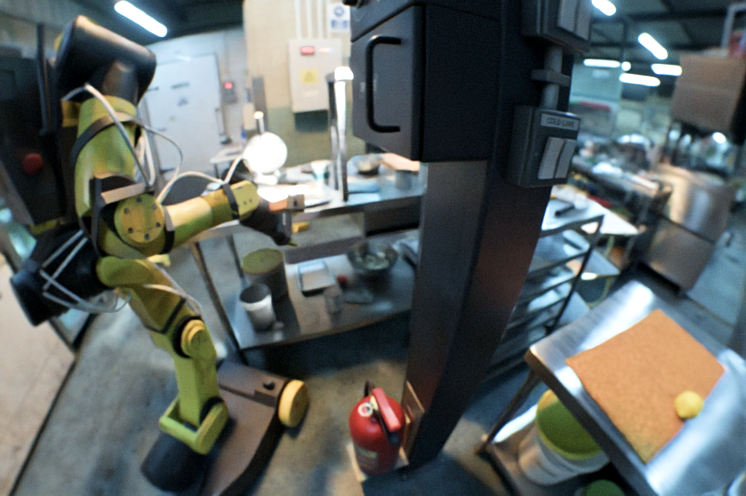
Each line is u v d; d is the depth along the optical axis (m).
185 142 3.239
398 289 1.525
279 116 2.272
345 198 0.971
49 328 0.977
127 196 0.276
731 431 0.243
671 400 0.352
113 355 1.248
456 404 0.588
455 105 0.224
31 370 0.773
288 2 1.767
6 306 0.711
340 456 0.924
